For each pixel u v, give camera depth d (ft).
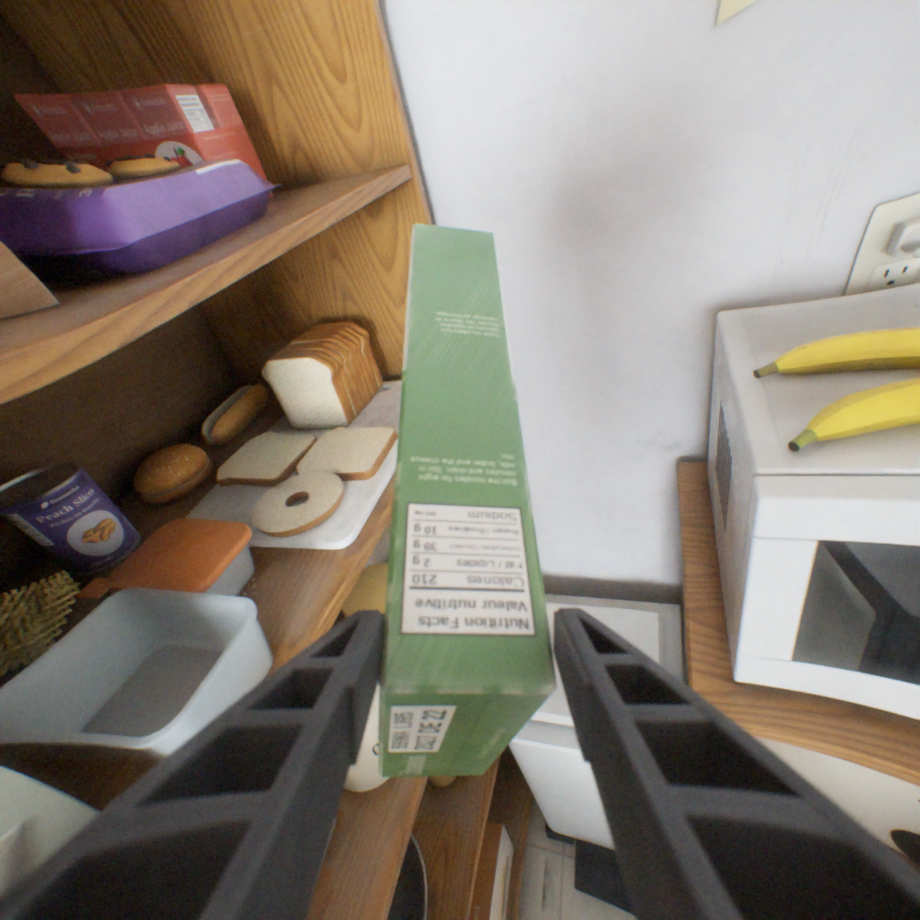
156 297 1.067
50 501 1.854
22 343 0.903
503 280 2.513
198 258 1.322
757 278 2.215
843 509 1.245
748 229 2.115
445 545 0.378
